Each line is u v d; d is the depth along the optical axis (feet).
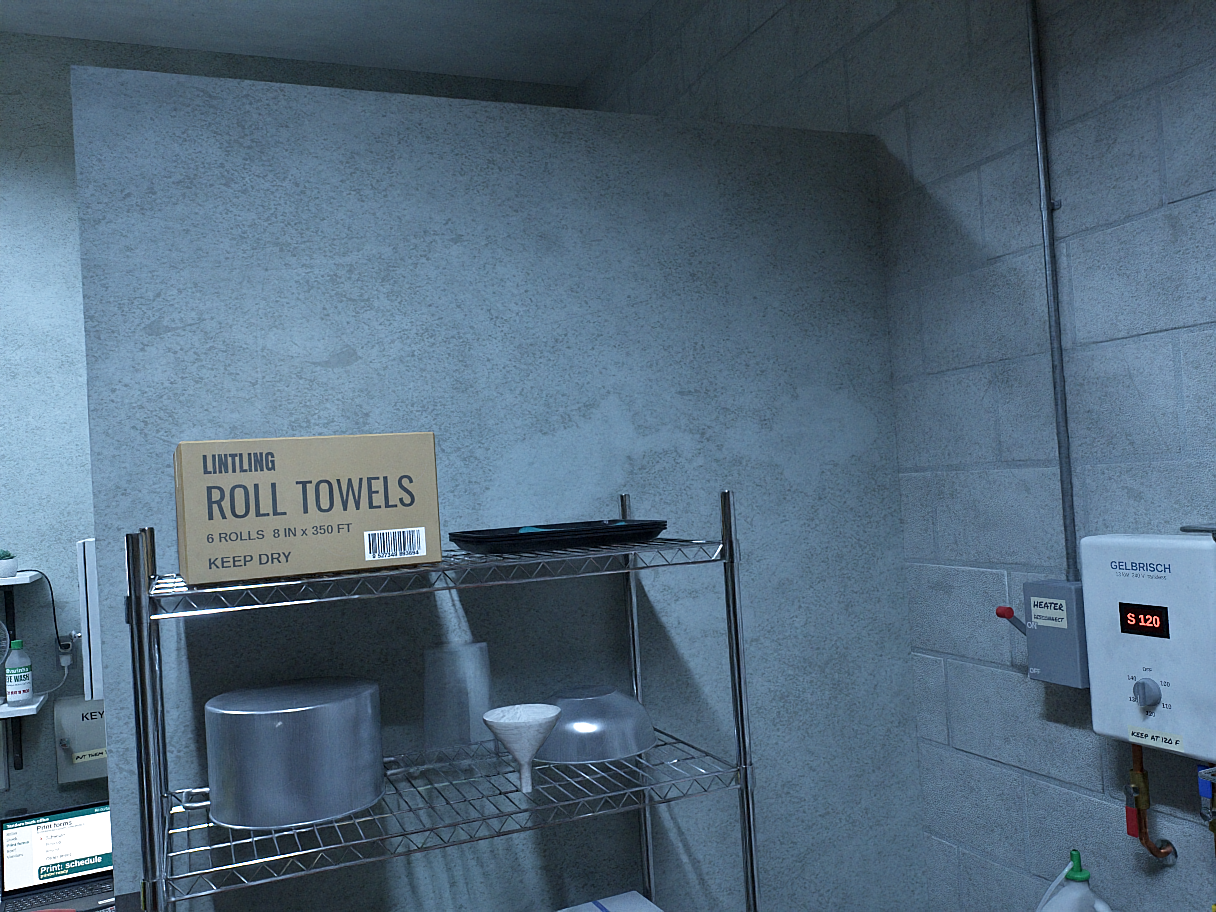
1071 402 6.101
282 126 5.991
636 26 11.367
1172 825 5.616
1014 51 6.366
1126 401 5.747
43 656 10.507
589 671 6.589
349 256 6.109
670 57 10.657
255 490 4.716
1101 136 5.802
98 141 5.609
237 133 5.892
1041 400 6.313
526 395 6.503
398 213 6.234
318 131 6.070
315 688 5.277
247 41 11.202
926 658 7.424
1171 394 5.484
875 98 7.627
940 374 7.141
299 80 11.745
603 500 6.677
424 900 6.120
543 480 6.523
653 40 11.003
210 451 4.642
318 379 6.009
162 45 11.166
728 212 7.133
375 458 4.953
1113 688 5.548
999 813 6.831
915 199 7.280
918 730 7.547
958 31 6.800
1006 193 6.481
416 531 5.022
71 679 10.596
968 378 6.886
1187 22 5.282
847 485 7.422
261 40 11.200
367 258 6.150
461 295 6.366
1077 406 6.062
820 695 7.257
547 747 5.646
